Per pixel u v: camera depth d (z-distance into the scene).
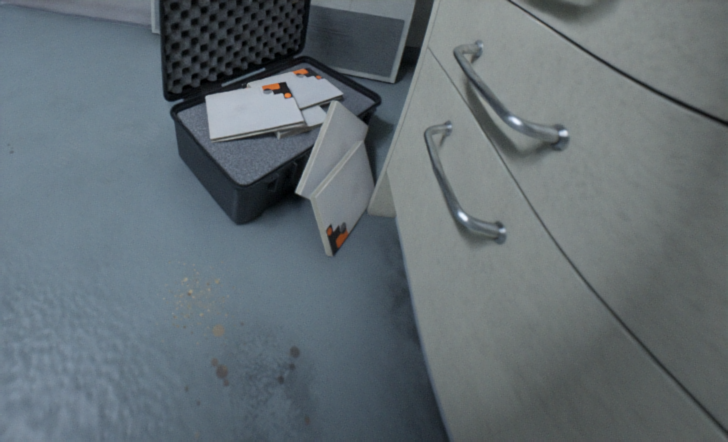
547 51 0.247
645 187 0.155
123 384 0.377
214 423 0.348
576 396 0.181
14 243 0.558
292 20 1.023
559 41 0.234
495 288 0.245
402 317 0.465
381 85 1.165
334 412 0.360
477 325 0.256
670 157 0.148
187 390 0.376
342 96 0.889
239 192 0.598
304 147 0.707
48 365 0.388
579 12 0.216
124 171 0.769
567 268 0.188
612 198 0.169
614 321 0.165
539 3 0.265
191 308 0.487
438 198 0.391
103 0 1.854
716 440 0.143
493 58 0.330
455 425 0.267
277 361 0.413
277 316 0.478
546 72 0.244
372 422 0.353
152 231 0.625
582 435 0.180
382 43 1.134
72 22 1.558
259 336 0.447
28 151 0.794
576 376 0.180
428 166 0.441
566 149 0.208
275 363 0.410
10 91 1.022
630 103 0.167
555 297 0.193
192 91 0.842
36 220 0.615
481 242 0.281
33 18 1.575
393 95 1.107
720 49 0.137
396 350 0.420
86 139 0.859
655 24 0.160
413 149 0.507
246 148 0.700
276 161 0.667
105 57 1.274
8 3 1.735
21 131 0.859
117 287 0.510
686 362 0.145
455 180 0.361
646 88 0.162
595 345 0.172
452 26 0.440
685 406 0.147
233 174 0.632
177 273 0.546
